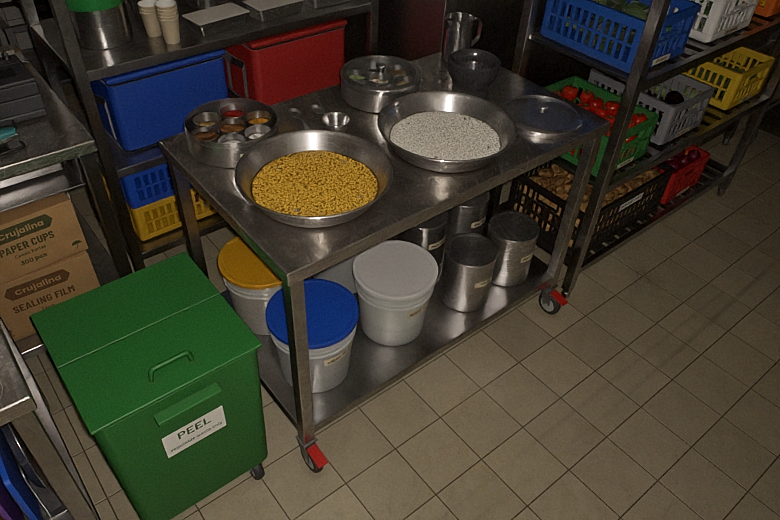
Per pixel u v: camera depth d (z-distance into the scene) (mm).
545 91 2104
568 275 2510
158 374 1440
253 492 1909
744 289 2679
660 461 2045
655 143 2461
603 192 2223
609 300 2595
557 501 1927
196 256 2046
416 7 2466
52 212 1897
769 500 1958
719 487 1984
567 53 2115
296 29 2339
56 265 1985
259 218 1532
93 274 2086
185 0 2424
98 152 2119
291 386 1964
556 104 2038
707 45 2201
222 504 1876
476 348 2372
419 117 1900
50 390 2154
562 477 1988
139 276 1677
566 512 1902
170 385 1419
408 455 2024
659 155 2399
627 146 2257
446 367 2298
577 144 1904
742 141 2984
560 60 3014
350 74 1957
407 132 1830
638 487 1973
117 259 2049
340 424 2100
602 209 2428
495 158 1779
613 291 2637
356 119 1912
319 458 1887
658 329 2484
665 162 2702
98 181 1856
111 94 2124
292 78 2538
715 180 3011
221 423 1611
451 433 2091
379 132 1860
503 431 2105
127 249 2472
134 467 1487
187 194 1889
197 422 1543
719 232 2969
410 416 2135
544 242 2609
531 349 2380
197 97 2327
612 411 2183
